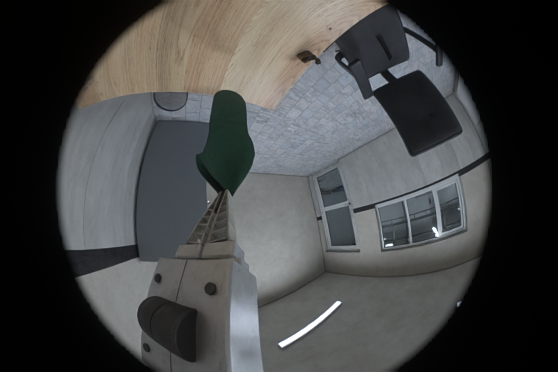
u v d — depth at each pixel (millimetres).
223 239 77
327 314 1154
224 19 77
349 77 751
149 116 636
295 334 893
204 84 233
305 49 179
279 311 1553
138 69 83
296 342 776
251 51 177
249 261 2007
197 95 770
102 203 216
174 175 823
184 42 96
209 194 2029
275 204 2679
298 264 2485
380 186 1836
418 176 1180
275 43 162
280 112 1206
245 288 52
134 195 575
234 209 2190
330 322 1008
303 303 1681
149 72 114
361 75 272
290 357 529
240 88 281
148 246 555
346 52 294
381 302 925
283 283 2158
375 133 1683
